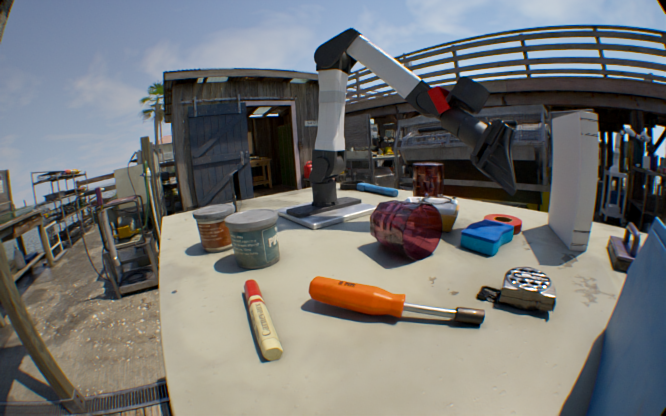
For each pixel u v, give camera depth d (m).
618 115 2.973
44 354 0.455
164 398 0.811
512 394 0.114
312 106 5.361
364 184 0.925
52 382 0.437
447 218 0.437
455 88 0.426
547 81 3.077
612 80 1.920
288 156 6.861
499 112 1.823
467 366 0.155
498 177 0.387
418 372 0.161
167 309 0.253
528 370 0.129
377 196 0.828
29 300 1.199
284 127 6.746
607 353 0.087
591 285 0.193
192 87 3.835
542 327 0.167
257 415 0.131
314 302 0.275
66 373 0.689
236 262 0.390
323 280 0.260
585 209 0.266
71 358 0.820
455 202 0.478
